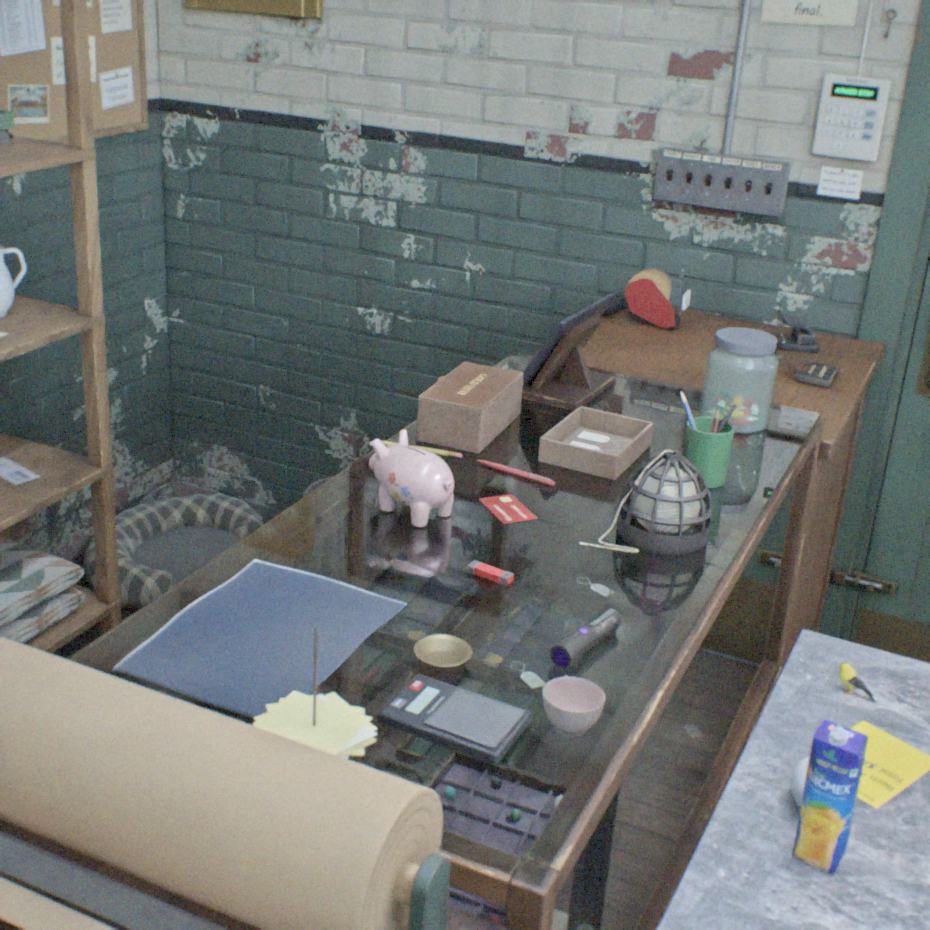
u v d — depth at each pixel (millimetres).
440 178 3239
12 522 2764
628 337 2805
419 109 3198
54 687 1110
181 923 1023
